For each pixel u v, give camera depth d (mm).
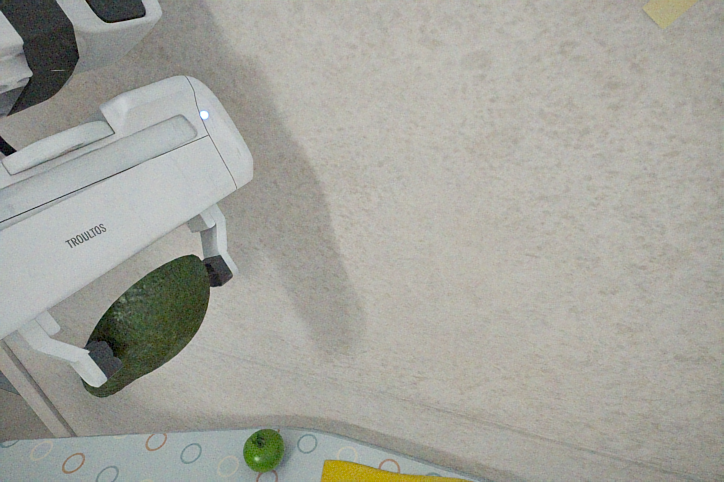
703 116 264
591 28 257
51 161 215
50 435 1509
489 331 419
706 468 430
